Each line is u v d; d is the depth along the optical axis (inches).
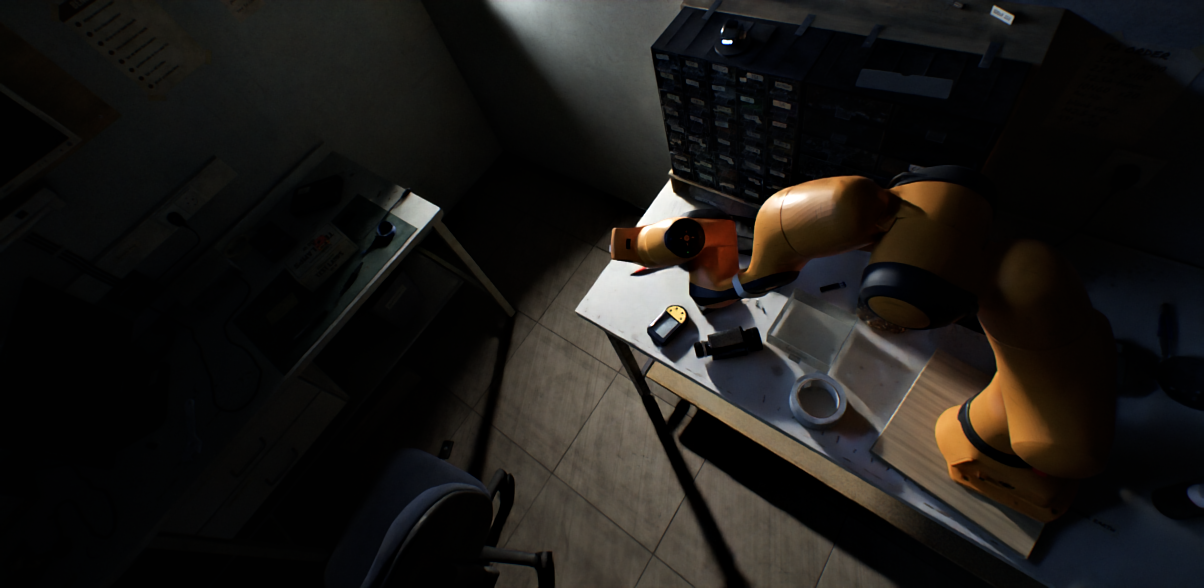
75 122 57.15
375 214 70.18
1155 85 35.42
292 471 78.19
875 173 40.37
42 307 55.47
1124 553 34.48
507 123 101.39
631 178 89.00
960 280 22.86
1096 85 37.48
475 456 80.32
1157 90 35.57
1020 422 27.32
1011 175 46.90
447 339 93.48
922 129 35.17
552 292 93.14
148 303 70.04
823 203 26.00
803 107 39.48
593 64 70.70
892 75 35.75
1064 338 23.12
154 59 60.94
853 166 41.23
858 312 47.12
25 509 58.03
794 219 27.56
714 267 36.91
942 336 44.66
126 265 65.40
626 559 67.59
